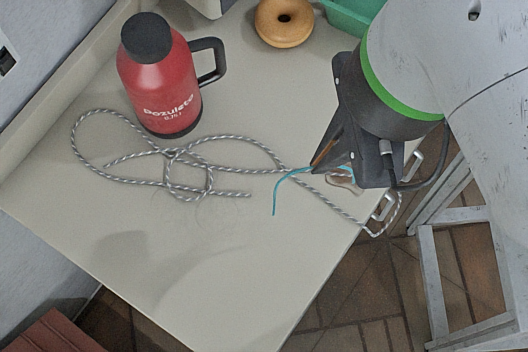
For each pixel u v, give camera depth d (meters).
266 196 1.024
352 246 1.916
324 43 1.101
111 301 1.874
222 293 0.980
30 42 0.941
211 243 1.002
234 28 1.111
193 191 1.027
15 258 1.290
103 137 1.055
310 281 0.984
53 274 1.500
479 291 1.875
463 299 1.868
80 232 1.009
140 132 1.051
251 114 1.065
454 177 1.429
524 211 0.439
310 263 0.992
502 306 1.862
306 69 1.088
